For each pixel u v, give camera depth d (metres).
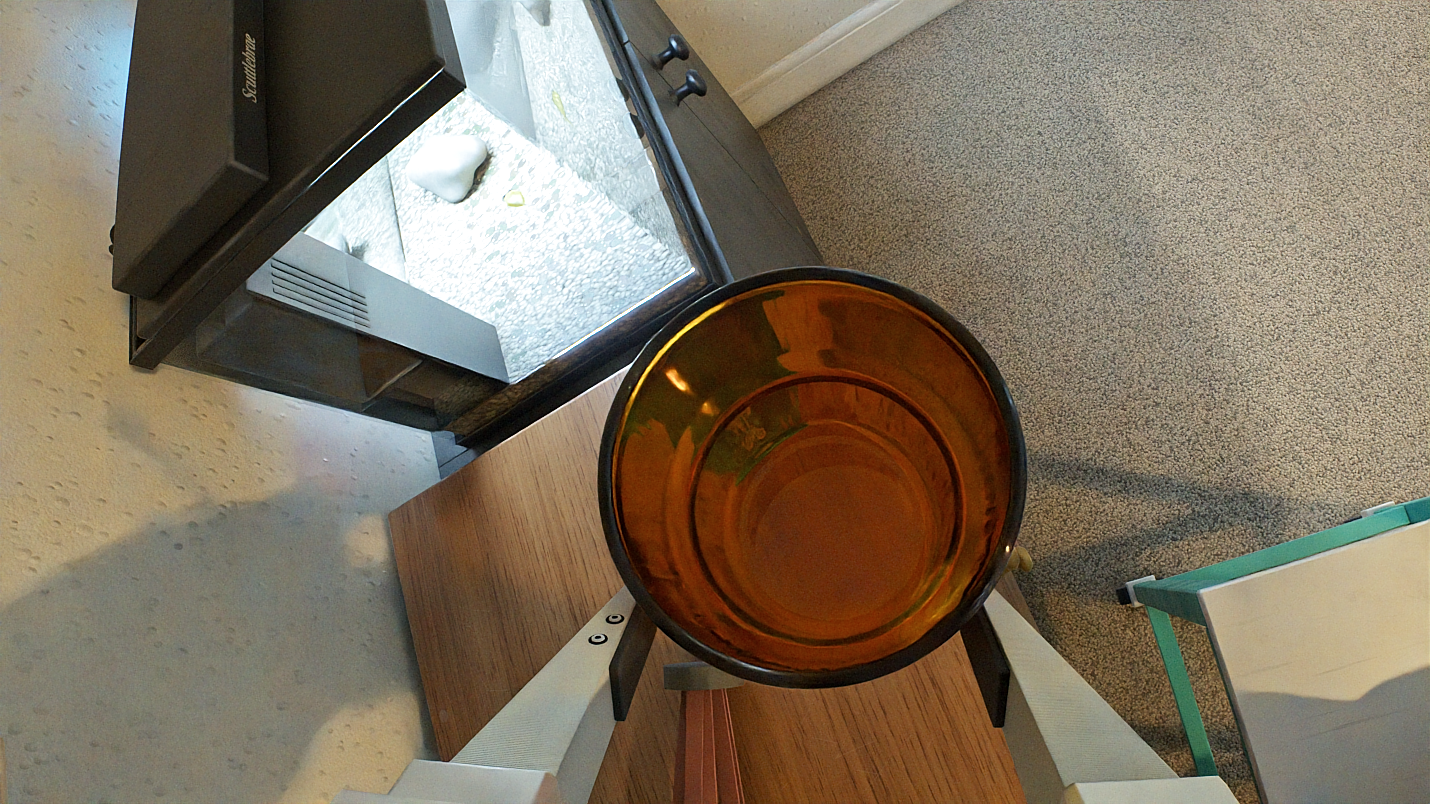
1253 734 0.404
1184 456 1.085
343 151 0.370
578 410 0.581
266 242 0.404
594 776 0.118
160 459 0.495
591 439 0.570
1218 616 0.427
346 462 0.659
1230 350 1.086
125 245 0.401
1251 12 1.163
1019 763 0.115
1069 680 0.117
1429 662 0.371
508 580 0.576
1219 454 1.064
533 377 0.668
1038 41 1.323
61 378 0.451
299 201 0.389
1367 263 1.019
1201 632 1.025
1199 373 1.099
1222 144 1.147
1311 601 0.406
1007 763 0.402
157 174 0.402
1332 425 1.002
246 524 0.537
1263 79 1.136
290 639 0.524
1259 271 1.088
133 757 0.388
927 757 0.421
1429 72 1.020
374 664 0.581
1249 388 1.063
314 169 0.372
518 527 0.582
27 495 0.400
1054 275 1.227
